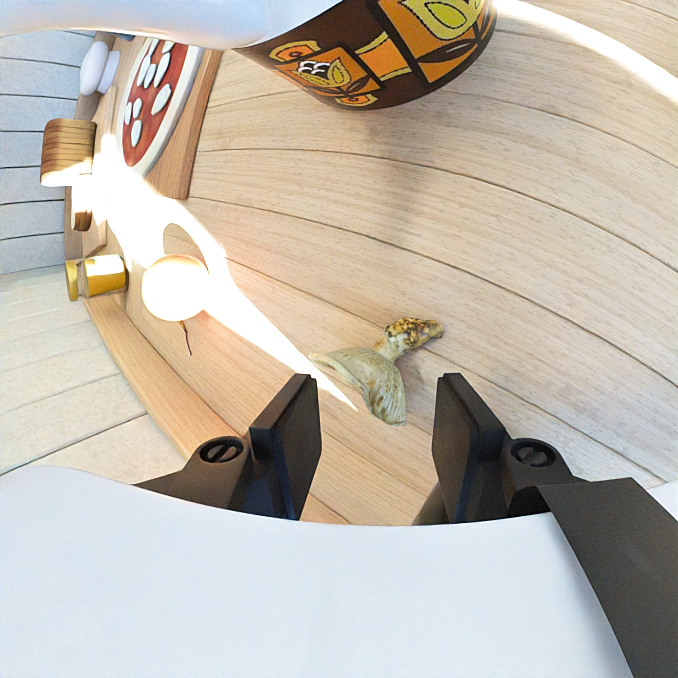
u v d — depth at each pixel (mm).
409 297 146
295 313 192
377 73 80
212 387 282
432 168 120
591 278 94
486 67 87
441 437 81
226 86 174
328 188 154
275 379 220
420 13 50
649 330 82
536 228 103
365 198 144
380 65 75
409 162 126
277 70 84
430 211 128
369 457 189
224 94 177
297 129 153
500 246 114
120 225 363
